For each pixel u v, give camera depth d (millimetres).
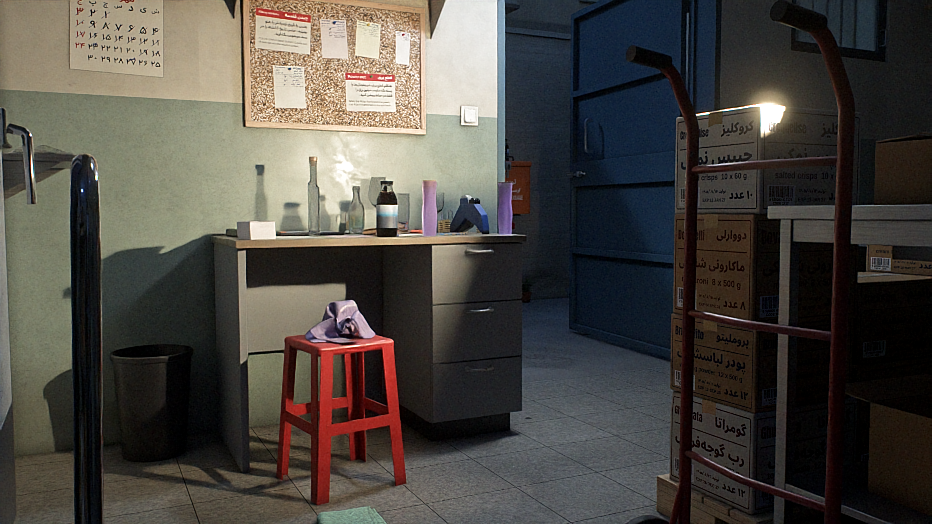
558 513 2146
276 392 3042
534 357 4423
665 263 4331
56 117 2655
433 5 3207
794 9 1151
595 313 5059
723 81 3970
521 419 3112
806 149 1890
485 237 2788
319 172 3069
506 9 9997
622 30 4677
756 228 1839
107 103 2722
